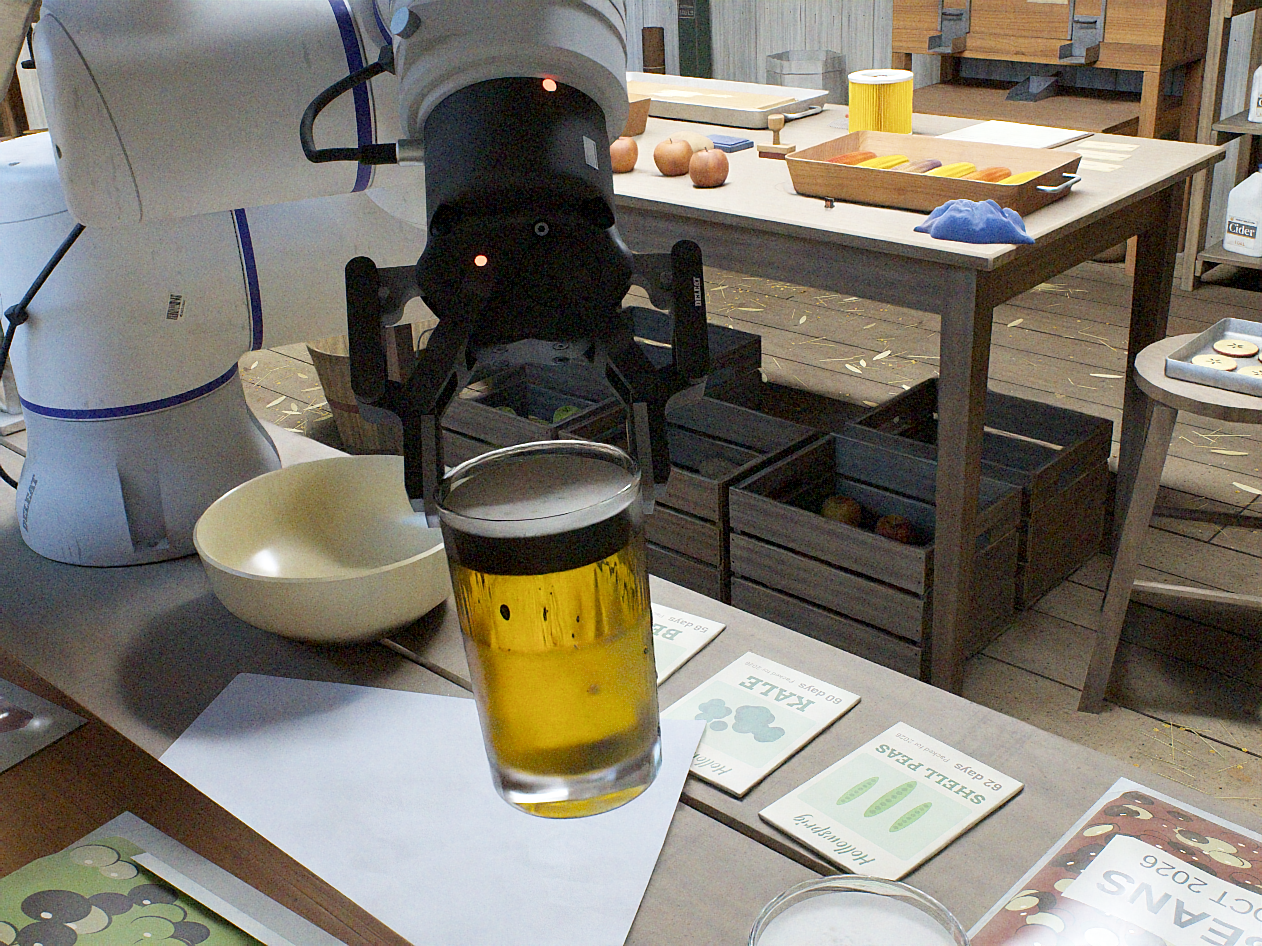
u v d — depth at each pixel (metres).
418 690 0.852
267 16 0.655
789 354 3.898
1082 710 2.303
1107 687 2.365
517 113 0.539
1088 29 4.213
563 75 0.549
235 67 0.641
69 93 0.617
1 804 0.452
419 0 0.561
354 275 0.539
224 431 1.045
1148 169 2.295
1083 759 0.759
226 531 0.945
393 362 3.021
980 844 0.701
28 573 1.015
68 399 0.985
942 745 0.772
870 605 2.354
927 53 4.613
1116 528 2.711
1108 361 3.740
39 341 0.972
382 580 0.847
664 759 0.772
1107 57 4.210
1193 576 2.689
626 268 0.548
